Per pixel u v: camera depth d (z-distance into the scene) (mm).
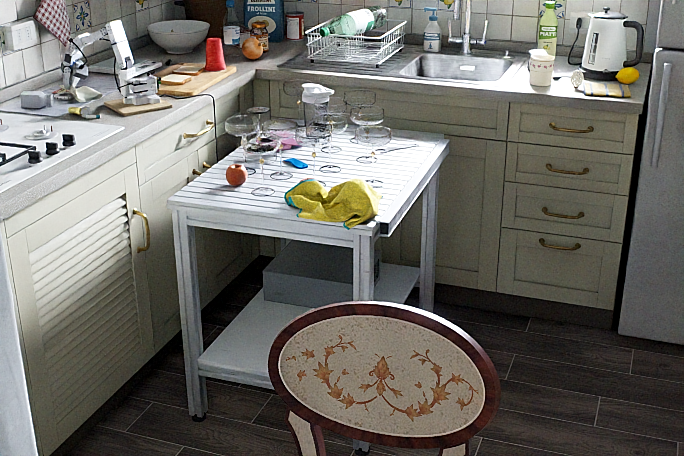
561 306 3413
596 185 3125
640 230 3100
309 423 1568
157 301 2974
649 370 3133
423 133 3128
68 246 2478
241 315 3017
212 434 2807
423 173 2771
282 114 3435
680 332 3189
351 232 2416
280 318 2999
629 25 3145
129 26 3614
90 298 2609
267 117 3462
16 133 2635
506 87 3115
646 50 3452
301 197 2493
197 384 2805
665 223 3061
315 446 1572
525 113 3123
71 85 2974
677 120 2920
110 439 2781
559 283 3318
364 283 2475
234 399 2981
